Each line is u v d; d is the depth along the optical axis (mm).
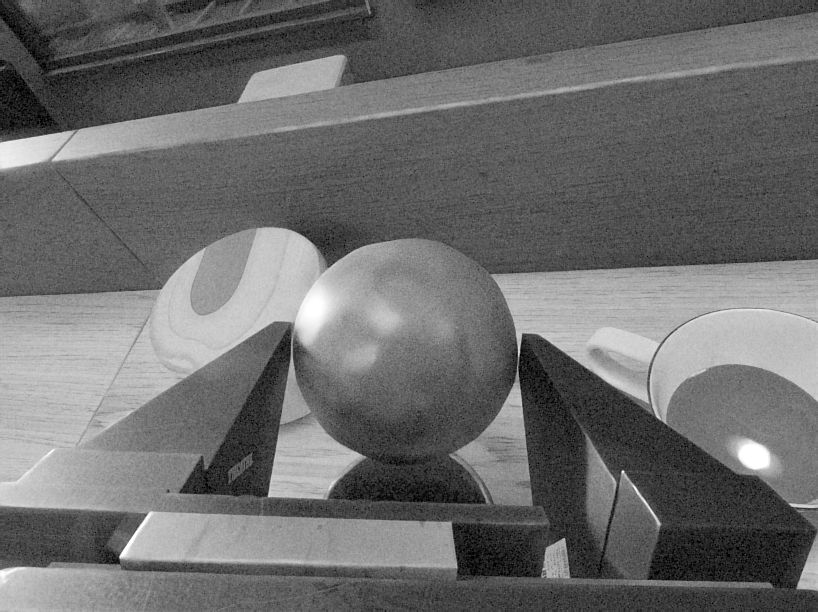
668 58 285
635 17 2272
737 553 79
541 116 306
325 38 2557
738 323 274
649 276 381
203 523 67
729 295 356
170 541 63
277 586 58
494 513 72
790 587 81
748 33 281
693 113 290
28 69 2954
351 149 345
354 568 62
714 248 366
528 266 409
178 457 86
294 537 65
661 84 280
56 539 69
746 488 87
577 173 333
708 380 288
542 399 137
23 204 441
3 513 68
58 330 510
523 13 2329
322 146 347
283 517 69
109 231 453
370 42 2540
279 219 409
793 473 250
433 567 62
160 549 62
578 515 108
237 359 130
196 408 107
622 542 89
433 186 360
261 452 128
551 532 124
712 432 270
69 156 394
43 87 3039
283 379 151
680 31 2288
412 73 2634
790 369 275
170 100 2981
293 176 372
